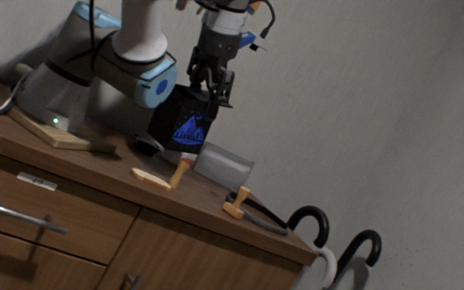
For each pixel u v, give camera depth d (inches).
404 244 90.26
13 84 76.48
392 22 90.69
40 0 74.78
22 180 63.96
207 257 73.36
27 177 64.02
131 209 68.64
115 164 70.00
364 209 95.48
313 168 93.36
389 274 90.44
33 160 63.21
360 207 95.97
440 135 91.28
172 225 70.76
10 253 65.71
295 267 77.72
